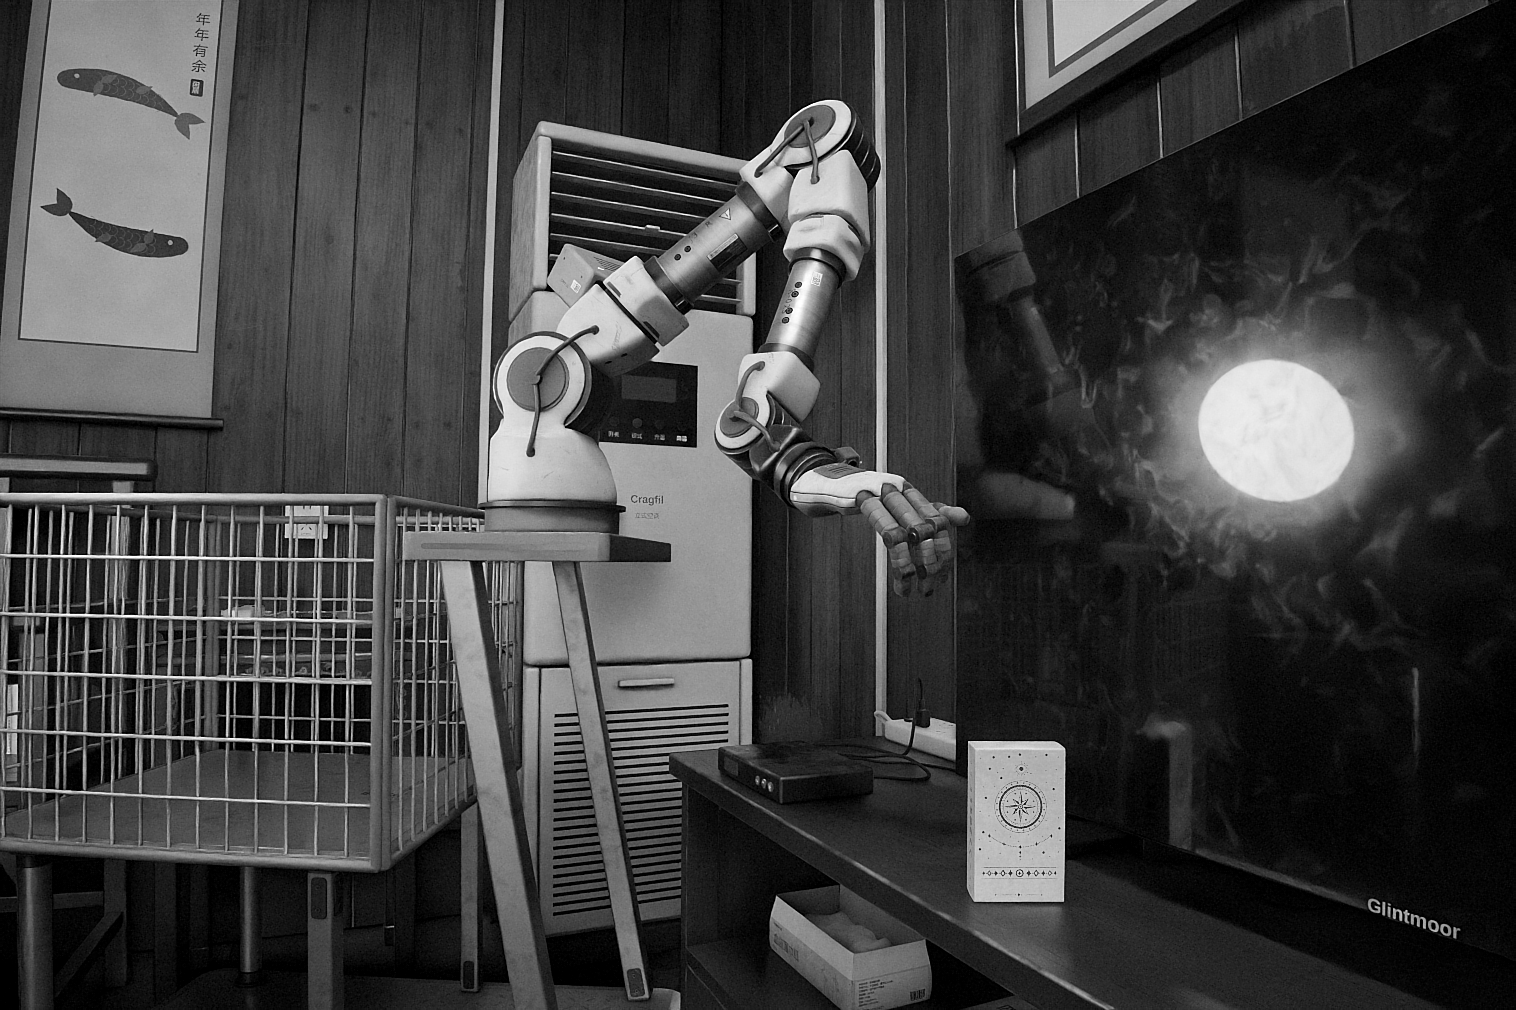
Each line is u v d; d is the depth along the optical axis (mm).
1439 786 522
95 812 1066
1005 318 902
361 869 937
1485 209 505
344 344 2047
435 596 1459
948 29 1512
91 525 970
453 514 1147
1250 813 638
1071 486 814
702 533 1984
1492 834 493
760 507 2162
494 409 2181
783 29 2111
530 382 1042
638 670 1912
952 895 742
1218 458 674
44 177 1800
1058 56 1257
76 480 1818
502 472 1047
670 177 2012
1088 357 798
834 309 1857
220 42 1947
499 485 1049
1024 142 1334
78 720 1495
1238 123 660
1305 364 610
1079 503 804
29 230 1786
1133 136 1144
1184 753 693
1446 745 519
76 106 1827
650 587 1930
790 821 959
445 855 2093
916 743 1327
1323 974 582
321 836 1007
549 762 1827
